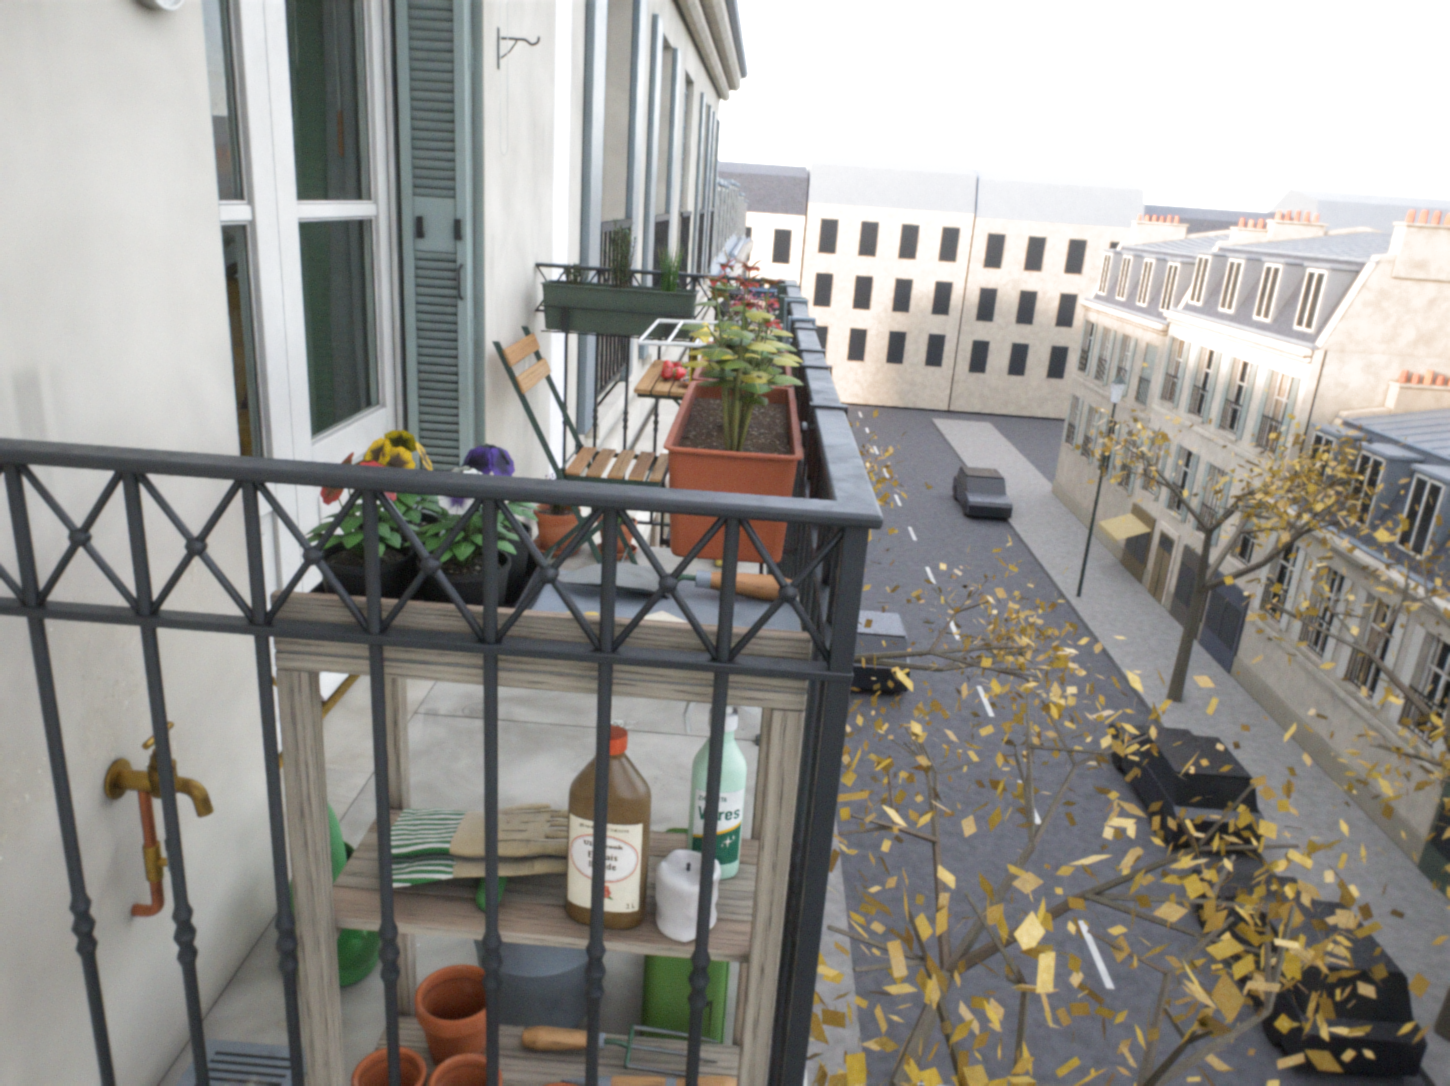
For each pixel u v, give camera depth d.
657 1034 1.534
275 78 2.103
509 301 3.190
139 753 1.363
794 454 1.318
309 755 1.050
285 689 1.027
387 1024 1.107
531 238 3.425
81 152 1.157
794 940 1.181
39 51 1.079
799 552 1.642
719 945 1.153
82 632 1.224
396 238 2.810
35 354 1.108
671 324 3.361
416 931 1.155
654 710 2.638
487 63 2.747
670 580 0.929
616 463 3.213
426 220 2.789
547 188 3.613
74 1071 1.275
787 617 1.182
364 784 2.234
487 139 2.803
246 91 1.994
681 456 1.295
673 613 1.171
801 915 1.035
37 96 1.081
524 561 1.156
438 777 2.277
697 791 1.224
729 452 1.286
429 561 0.934
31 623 0.974
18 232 1.069
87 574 1.225
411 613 0.994
